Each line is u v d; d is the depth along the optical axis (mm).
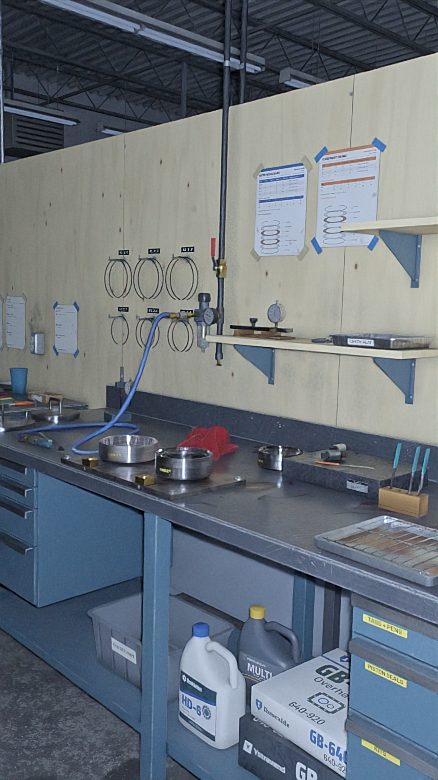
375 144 2023
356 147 2070
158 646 1831
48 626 2524
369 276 2067
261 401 2413
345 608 2316
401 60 8141
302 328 2262
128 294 2923
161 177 2721
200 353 2623
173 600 2401
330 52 7829
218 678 1873
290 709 1703
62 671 2268
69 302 3254
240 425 2481
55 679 2560
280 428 2345
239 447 2322
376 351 1817
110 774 2068
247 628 2069
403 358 1772
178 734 1926
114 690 2129
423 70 1906
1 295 3728
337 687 1802
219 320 2457
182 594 3306
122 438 2125
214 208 2520
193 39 5202
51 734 2245
